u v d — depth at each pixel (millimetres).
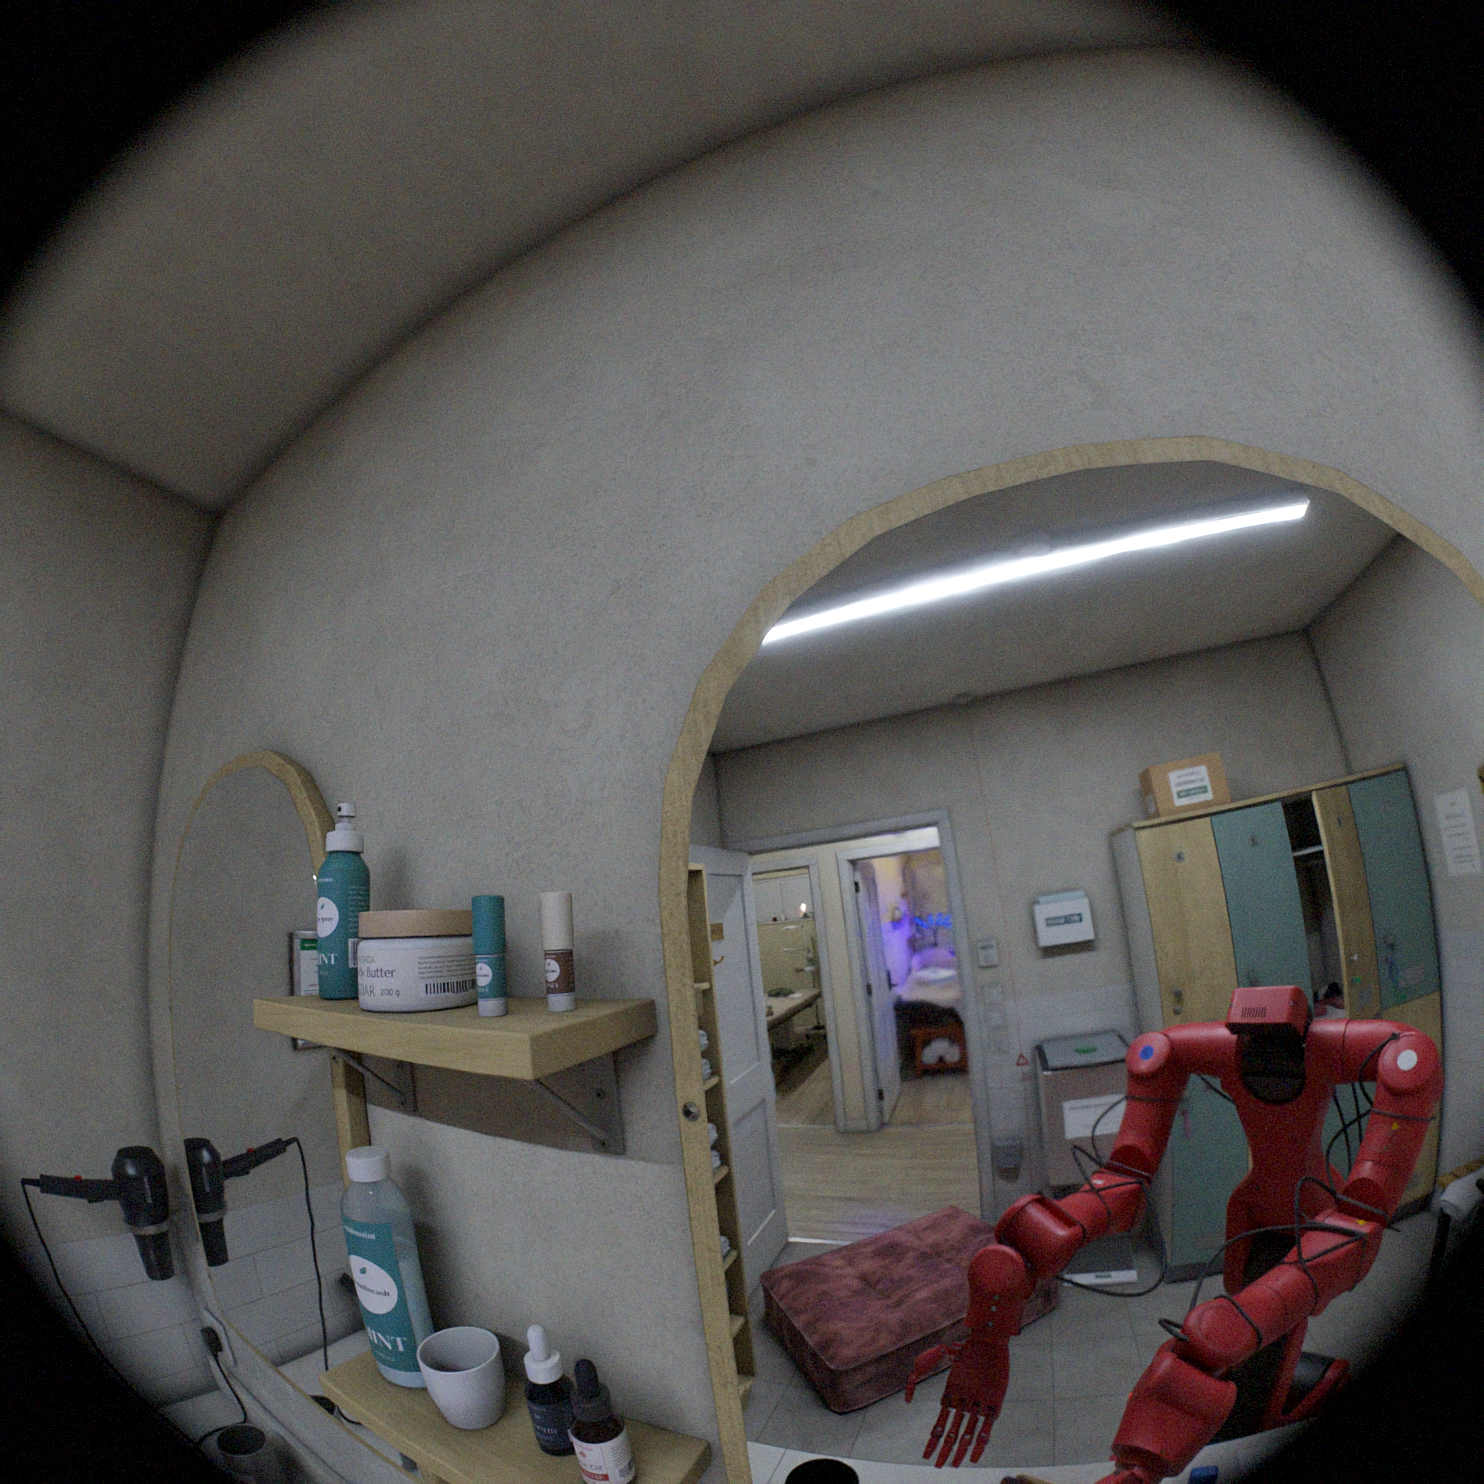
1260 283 255
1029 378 317
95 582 720
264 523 800
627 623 404
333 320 658
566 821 391
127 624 782
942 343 347
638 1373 287
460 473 544
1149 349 286
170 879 717
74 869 647
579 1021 273
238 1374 497
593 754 393
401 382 680
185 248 450
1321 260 233
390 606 544
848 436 362
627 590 410
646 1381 283
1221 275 269
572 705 409
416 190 509
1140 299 293
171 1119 632
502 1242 347
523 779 415
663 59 409
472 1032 253
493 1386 268
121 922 709
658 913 349
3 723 554
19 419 530
